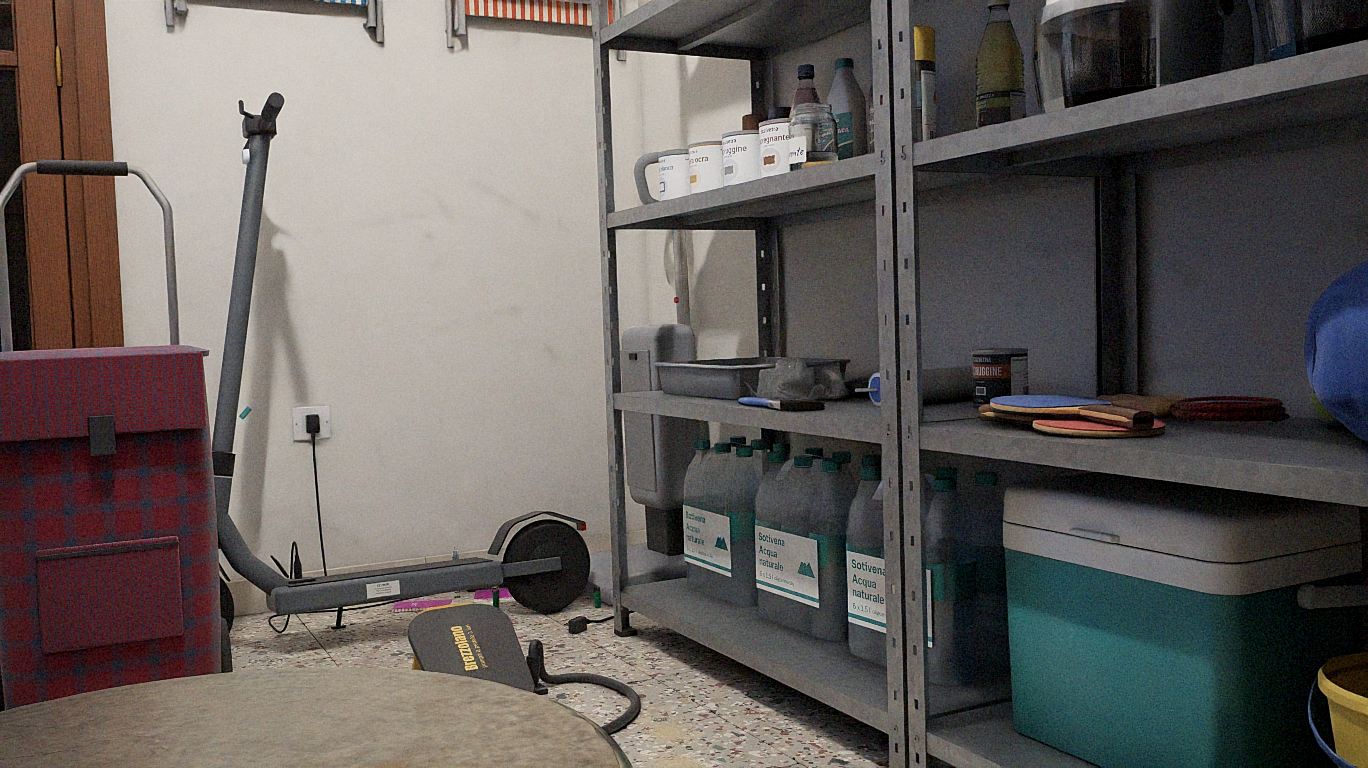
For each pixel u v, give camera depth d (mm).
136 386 1834
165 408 1854
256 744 686
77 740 704
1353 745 1153
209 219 2779
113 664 1852
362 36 2928
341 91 2909
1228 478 1176
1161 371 1767
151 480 1865
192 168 2759
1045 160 1651
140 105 2704
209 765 655
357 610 2845
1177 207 1726
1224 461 1179
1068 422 1450
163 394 1852
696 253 3043
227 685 801
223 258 2796
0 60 2587
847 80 2218
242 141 2807
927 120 1744
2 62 2589
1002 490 2085
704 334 3029
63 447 1808
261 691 787
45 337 2638
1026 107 1984
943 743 1591
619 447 2545
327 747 677
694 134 3018
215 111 2778
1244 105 1352
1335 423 1410
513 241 3124
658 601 2417
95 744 695
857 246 2426
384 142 2961
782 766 1777
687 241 3084
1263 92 1119
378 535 2985
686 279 3001
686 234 3086
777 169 2072
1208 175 1677
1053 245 1946
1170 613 1359
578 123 3198
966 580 1804
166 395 1854
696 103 3000
